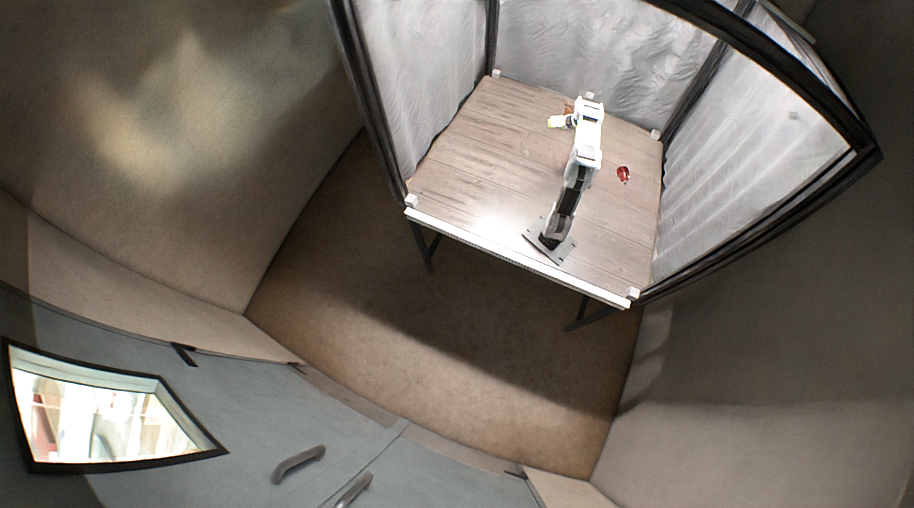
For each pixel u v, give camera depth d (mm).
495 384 1711
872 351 247
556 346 1803
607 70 1230
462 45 1156
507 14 1208
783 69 220
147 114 789
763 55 228
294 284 1962
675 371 1224
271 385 1008
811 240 612
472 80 1416
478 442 1558
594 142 793
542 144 1317
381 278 1992
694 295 1331
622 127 1384
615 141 1340
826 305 478
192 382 595
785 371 563
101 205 677
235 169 1451
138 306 695
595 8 988
